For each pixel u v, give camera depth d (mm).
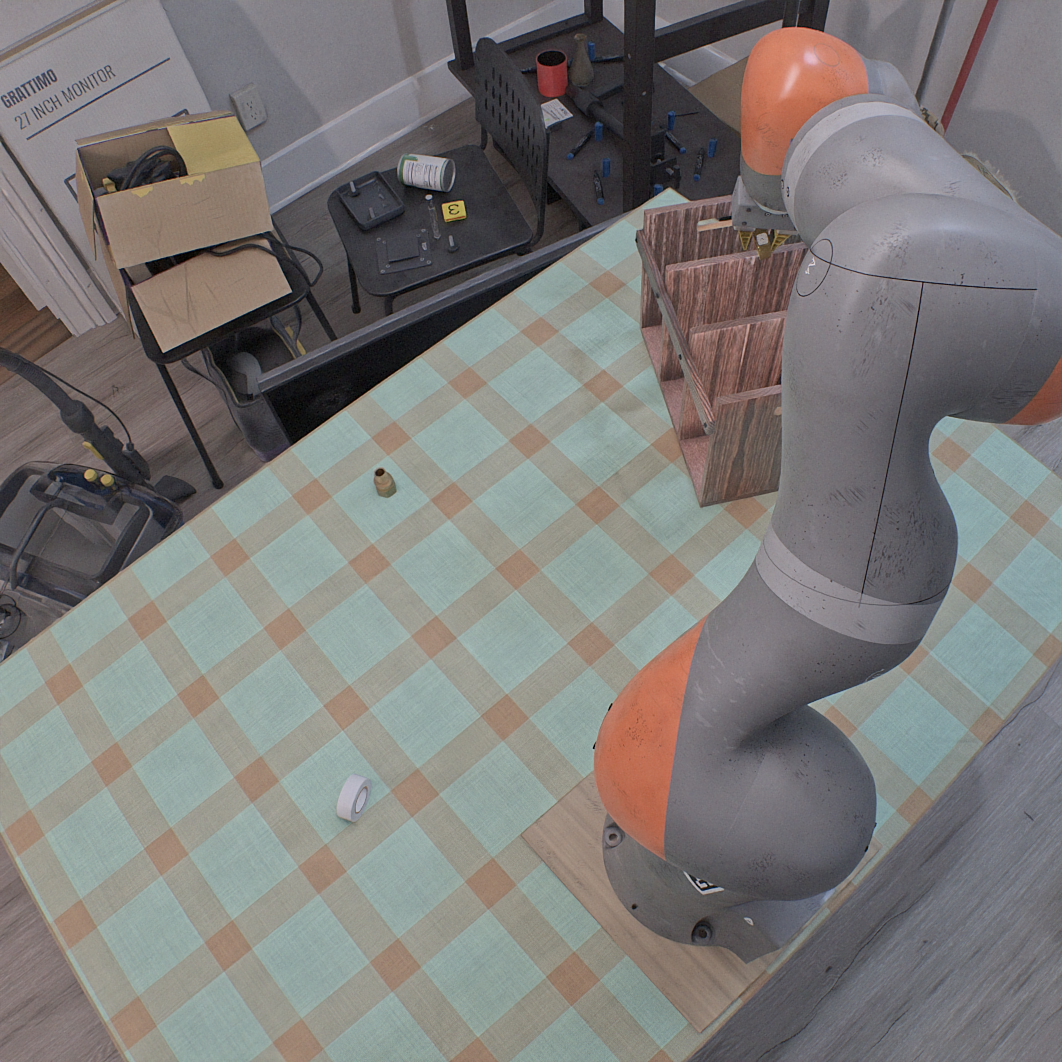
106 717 1176
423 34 2606
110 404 2344
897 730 1118
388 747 1143
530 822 1090
